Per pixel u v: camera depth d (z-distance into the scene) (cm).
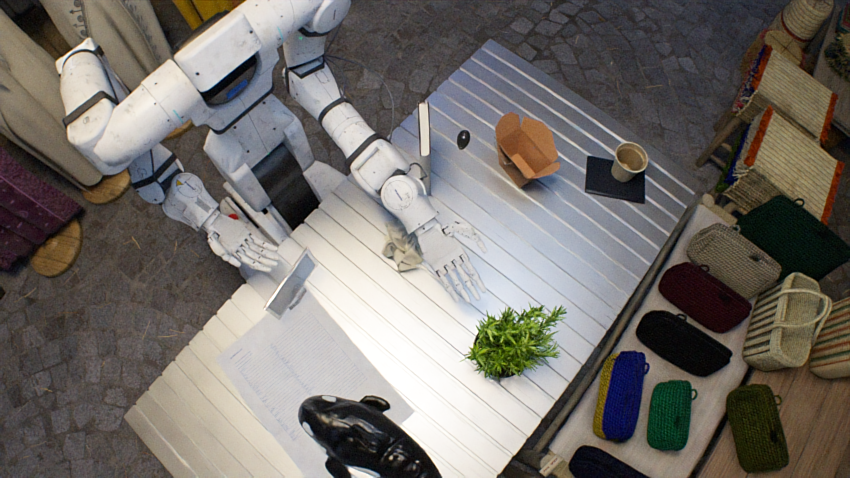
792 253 136.3
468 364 118.6
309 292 125.6
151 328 195.5
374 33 248.2
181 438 112.4
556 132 141.8
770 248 141.0
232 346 120.8
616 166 129.9
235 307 124.4
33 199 177.3
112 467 174.0
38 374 187.2
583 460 127.0
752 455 123.0
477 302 124.0
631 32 247.8
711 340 128.0
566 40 244.9
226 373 118.4
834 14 212.1
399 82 236.4
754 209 144.0
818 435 131.4
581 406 140.5
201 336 121.8
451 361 118.9
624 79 236.2
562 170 136.7
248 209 163.6
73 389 185.3
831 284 195.3
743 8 258.1
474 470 109.6
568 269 126.5
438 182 135.9
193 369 118.7
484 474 109.2
